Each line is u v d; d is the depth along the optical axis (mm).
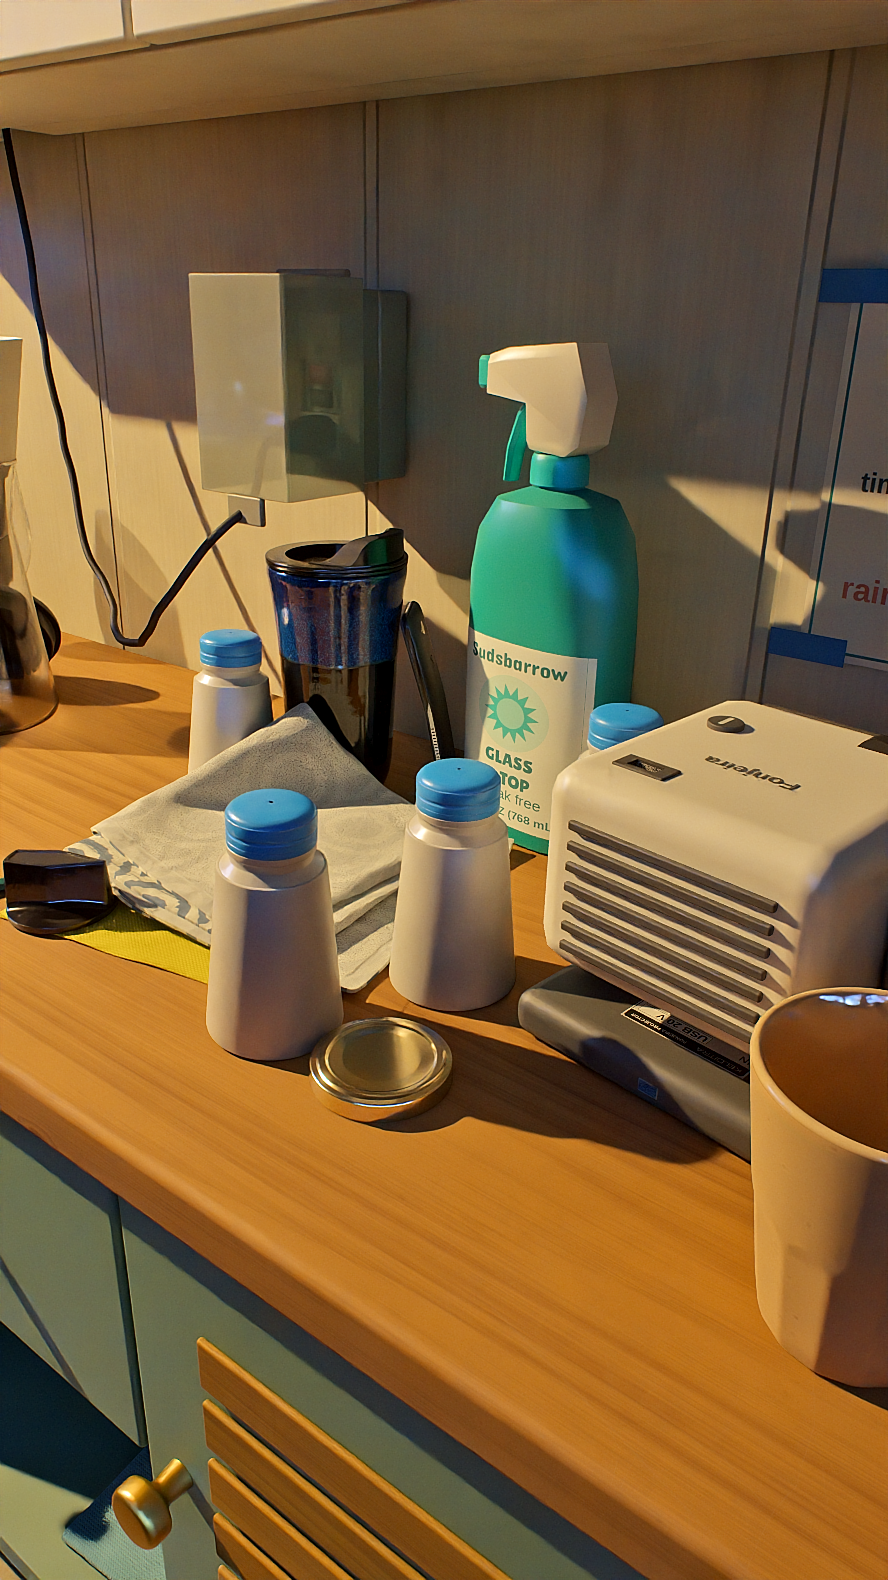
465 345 720
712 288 613
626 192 626
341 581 652
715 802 401
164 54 587
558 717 622
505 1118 445
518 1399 330
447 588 790
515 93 647
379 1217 395
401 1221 394
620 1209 401
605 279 649
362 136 718
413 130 695
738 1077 438
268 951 457
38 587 1101
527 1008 488
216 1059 476
